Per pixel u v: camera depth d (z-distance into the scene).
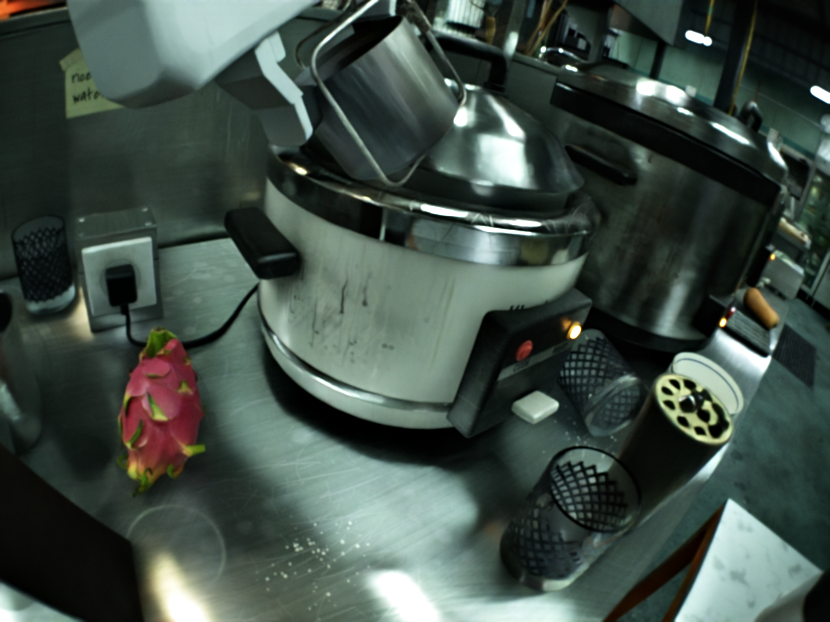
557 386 0.557
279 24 0.115
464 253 0.313
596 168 0.559
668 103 0.488
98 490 0.291
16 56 0.334
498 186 0.319
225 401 0.421
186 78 0.089
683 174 0.515
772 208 0.541
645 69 5.954
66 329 0.430
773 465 1.626
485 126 0.331
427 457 0.424
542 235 0.322
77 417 0.342
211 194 0.647
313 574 0.296
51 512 0.191
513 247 0.318
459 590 0.308
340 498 0.363
